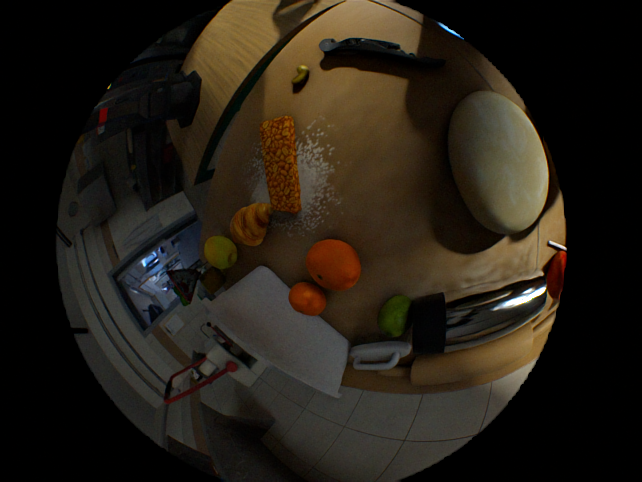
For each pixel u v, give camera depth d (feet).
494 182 0.181
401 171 0.418
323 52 0.264
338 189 0.559
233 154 0.694
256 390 1.954
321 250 0.595
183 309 5.702
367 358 0.894
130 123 1.456
